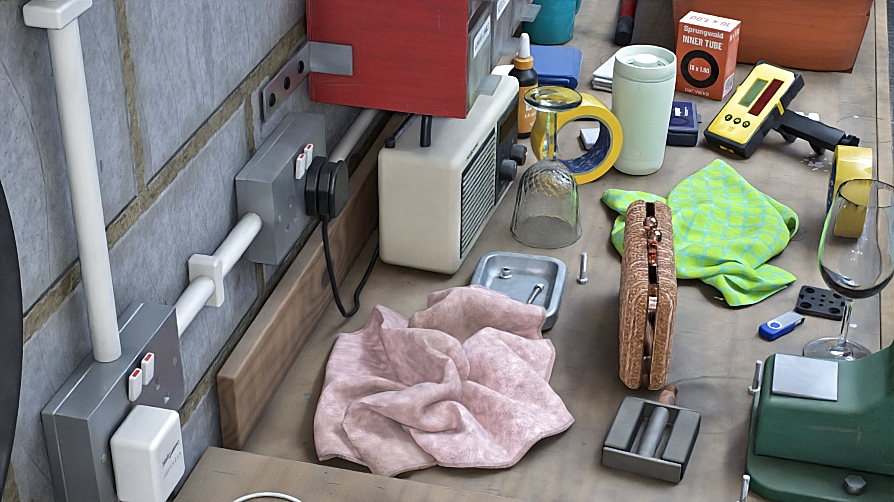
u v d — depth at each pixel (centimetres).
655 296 133.2
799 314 151.7
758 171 180.4
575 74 201.5
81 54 89.4
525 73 183.3
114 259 104.0
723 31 193.7
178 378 109.5
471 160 153.5
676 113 188.9
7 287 75.0
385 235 156.3
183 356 119.7
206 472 123.3
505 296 152.3
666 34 220.1
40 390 95.6
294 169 129.9
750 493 126.3
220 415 128.7
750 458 128.2
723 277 153.2
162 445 98.7
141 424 99.5
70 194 94.4
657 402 134.1
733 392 139.4
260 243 128.0
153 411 100.8
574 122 192.3
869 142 188.0
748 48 208.3
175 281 115.8
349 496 120.8
